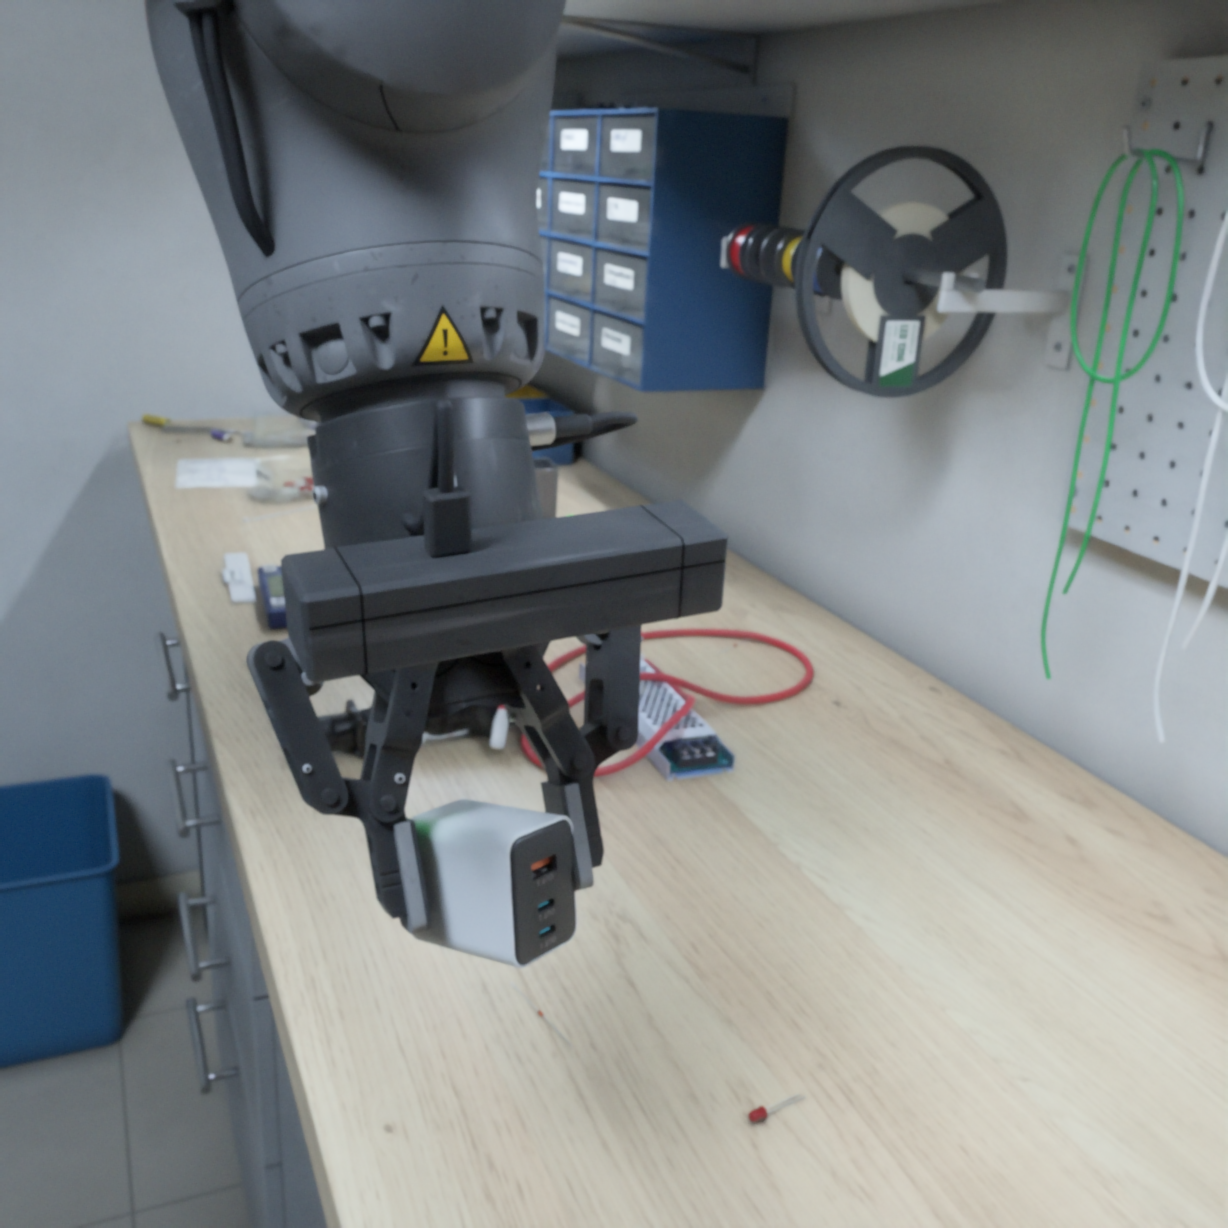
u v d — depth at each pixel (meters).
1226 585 0.761
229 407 1.956
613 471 1.682
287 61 0.343
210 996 1.995
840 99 1.119
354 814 0.401
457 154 0.375
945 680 1.060
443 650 0.334
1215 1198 0.530
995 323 0.960
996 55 0.931
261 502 1.475
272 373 0.394
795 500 1.256
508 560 0.334
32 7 1.674
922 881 0.756
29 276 1.783
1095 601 0.891
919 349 0.920
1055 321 0.897
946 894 0.744
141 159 1.788
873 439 1.123
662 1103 0.567
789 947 0.685
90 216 1.787
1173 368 0.782
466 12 0.341
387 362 0.378
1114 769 0.890
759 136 1.186
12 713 1.985
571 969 0.657
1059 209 0.887
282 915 0.690
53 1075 1.811
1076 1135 0.561
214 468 1.613
